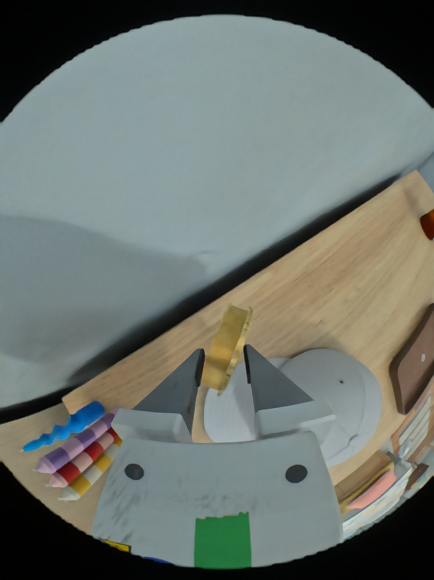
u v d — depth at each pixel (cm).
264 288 27.1
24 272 5.2
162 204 8.3
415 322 26.1
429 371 23.2
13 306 5.7
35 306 7.3
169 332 25.9
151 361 25.1
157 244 11.3
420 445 77.2
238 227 16.4
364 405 14.3
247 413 22.3
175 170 6.8
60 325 11.0
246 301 26.7
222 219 13.3
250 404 22.6
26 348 9.2
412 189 33.3
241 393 23.2
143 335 35.3
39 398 24.8
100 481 20.0
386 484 33.0
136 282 14.0
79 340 16.0
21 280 5.3
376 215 30.1
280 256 50.7
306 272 27.6
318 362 20.5
